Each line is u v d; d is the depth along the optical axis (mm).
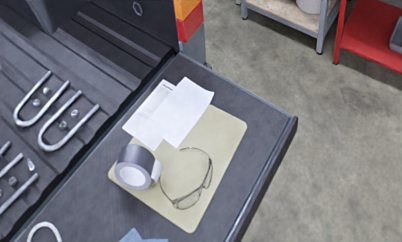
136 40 1595
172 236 1060
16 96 1426
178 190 1146
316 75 2651
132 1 1597
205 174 1175
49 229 1084
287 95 2548
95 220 1099
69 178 1203
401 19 2688
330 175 2160
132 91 1416
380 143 2276
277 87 2597
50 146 1257
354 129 2350
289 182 2146
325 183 2131
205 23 3074
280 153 1217
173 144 1251
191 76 1445
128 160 1091
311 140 2315
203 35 1686
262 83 2627
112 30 1645
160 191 1147
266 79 2649
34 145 1287
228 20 3084
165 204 1120
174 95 1384
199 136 1266
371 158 2215
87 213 1114
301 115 2437
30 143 1293
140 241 1040
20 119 1360
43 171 1212
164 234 1065
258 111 1322
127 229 1079
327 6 2583
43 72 1502
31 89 1456
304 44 2856
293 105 2492
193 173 1180
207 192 1137
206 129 1282
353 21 2748
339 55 2764
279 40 2898
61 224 1094
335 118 2410
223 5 3215
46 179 1192
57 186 1215
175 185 1157
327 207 2041
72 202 1139
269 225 1995
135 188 1151
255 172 1173
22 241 1058
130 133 1290
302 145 2295
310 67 2702
